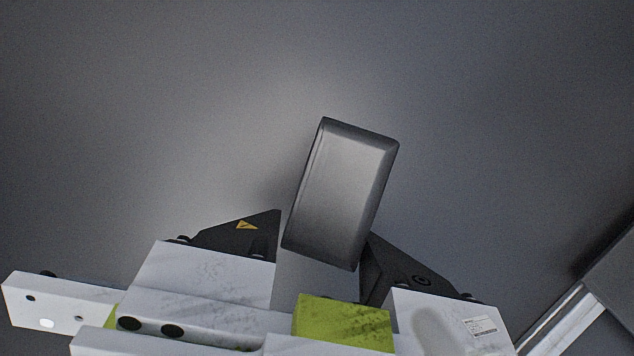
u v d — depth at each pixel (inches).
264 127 12.22
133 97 11.96
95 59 11.84
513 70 12.54
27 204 11.98
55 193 12.01
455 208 12.70
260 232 6.53
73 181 12.01
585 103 12.73
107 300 4.77
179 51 11.95
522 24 12.46
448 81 12.45
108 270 12.23
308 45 12.15
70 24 11.74
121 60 11.88
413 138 12.49
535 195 12.82
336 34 12.17
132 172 12.09
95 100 11.91
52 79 11.80
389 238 12.65
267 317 4.63
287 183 12.37
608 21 12.61
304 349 3.96
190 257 5.14
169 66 11.96
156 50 11.91
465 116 12.54
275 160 12.30
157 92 11.99
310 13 12.09
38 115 11.84
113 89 11.91
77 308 4.79
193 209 12.26
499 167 12.70
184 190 12.21
